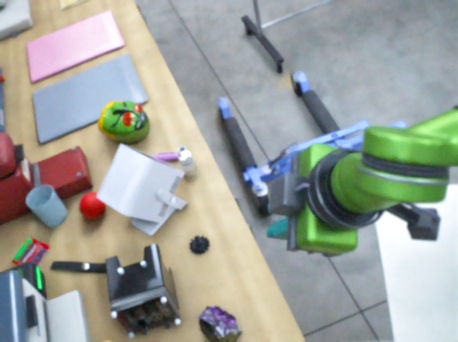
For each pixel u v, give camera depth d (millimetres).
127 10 1599
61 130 1259
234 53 2791
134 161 889
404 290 768
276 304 826
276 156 2221
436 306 739
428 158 312
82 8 1690
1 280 829
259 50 2751
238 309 838
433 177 319
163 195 931
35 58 1522
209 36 2963
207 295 870
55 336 862
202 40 2955
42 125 1289
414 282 772
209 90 2637
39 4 1801
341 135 1991
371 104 2276
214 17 3085
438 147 311
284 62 2629
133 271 825
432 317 730
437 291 753
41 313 872
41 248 1034
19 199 1072
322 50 2614
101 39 1492
